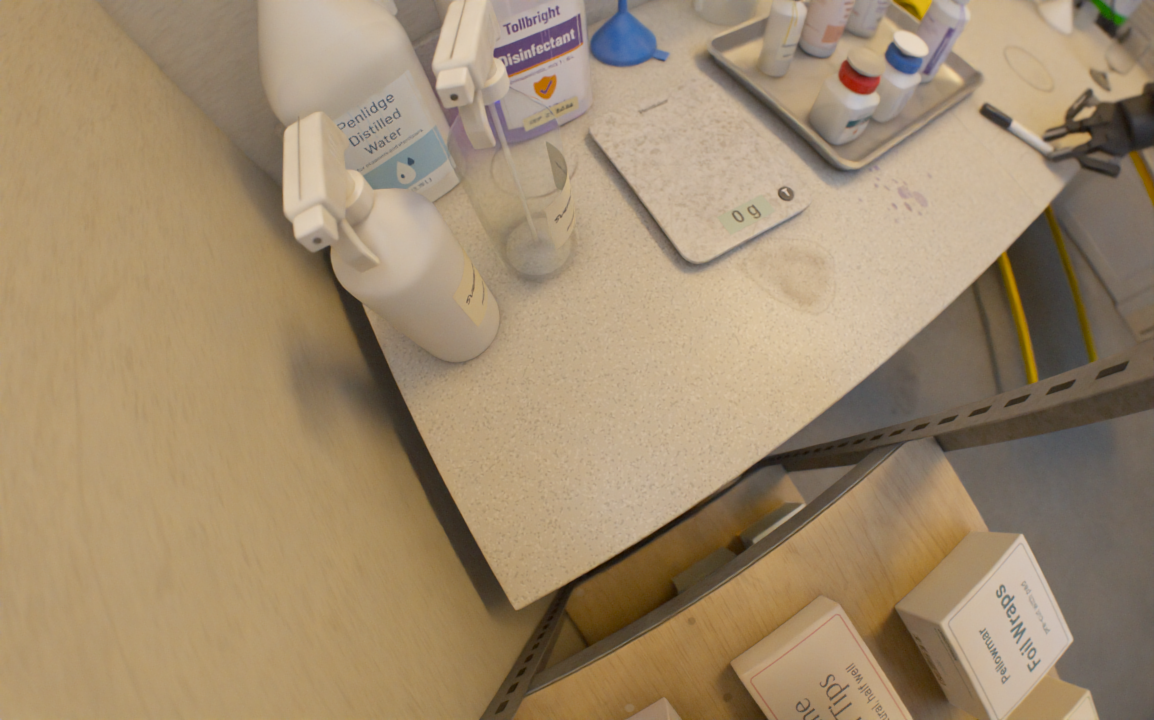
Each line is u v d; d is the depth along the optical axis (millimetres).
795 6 424
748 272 448
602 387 429
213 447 222
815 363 412
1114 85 486
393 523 382
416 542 401
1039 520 1032
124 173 236
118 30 270
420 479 505
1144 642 783
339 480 340
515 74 429
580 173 504
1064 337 1190
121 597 119
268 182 522
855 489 330
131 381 182
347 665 217
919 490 322
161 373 208
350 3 300
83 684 83
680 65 545
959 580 259
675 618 318
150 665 113
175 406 207
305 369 387
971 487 1109
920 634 268
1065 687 205
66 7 197
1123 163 939
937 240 435
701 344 431
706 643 309
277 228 484
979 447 1140
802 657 268
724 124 486
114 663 99
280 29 283
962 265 423
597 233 478
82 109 203
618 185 494
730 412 409
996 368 1203
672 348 433
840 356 411
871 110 429
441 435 431
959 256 426
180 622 139
